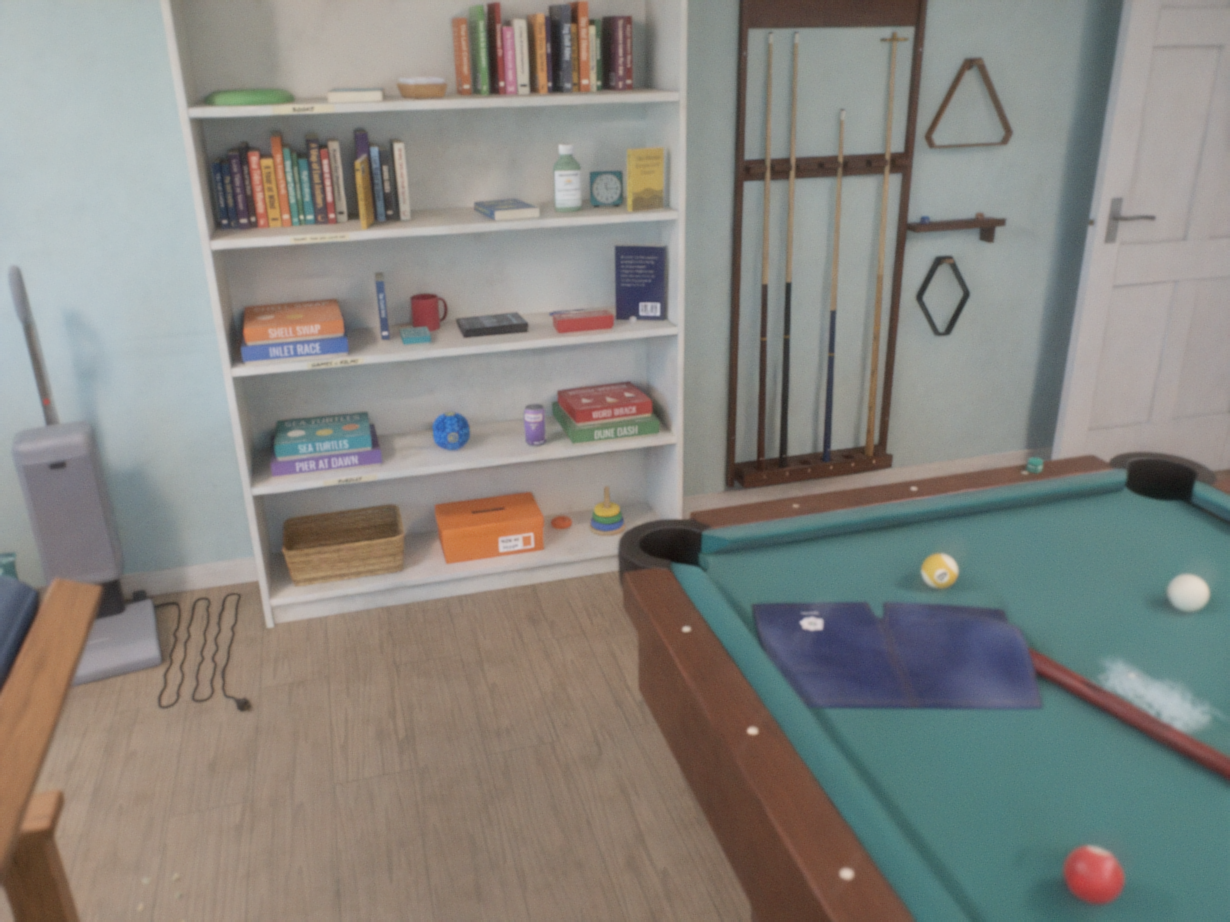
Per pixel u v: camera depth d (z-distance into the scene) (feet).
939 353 12.111
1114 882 3.413
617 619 9.900
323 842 7.208
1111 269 11.407
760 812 3.826
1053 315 12.374
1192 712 4.469
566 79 9.182
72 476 8.864
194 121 8.424
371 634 9.717
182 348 9.688
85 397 9.603
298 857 7.079
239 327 9.739
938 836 3.807
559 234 10.279
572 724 8.403
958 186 11.372
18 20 8.382
